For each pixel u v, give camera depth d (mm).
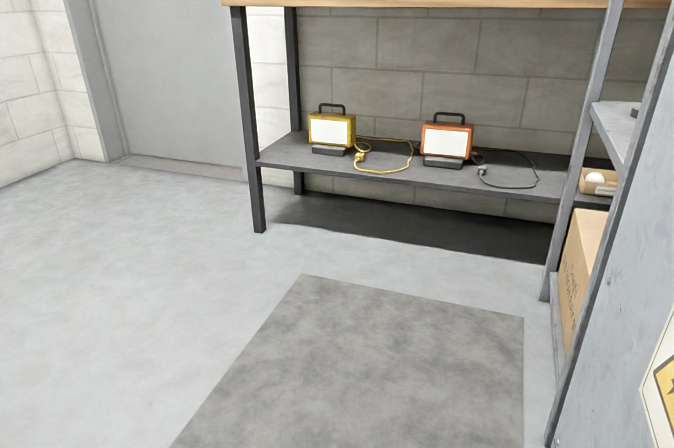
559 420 932
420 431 1079
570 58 1696
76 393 1195
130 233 1949
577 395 821
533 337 1363
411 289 1578
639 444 517
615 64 1658
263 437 1069
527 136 1865
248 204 2190
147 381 1228
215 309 1493
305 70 2058
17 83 2401
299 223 2014
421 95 1935
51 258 1779
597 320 767
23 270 1707
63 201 2240
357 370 1249
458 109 1909
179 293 1571
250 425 1098
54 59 2511
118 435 1083
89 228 1992
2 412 1146
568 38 1671
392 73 1935
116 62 2574
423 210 2115
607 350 687
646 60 1623
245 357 1296
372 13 1858
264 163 1775
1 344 1360
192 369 1263
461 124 1662
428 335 1368
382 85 1972
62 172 2580
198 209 2147
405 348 1321
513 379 1216
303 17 1958
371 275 1655
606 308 726
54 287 1610
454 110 1917
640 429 521
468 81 1849
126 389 1205
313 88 2083
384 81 1961
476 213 2083
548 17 1664
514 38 1728
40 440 1075
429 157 1718
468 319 1431
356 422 1103
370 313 1461
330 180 2263
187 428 1093
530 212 1998
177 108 2572
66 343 1360
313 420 1109
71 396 1187
